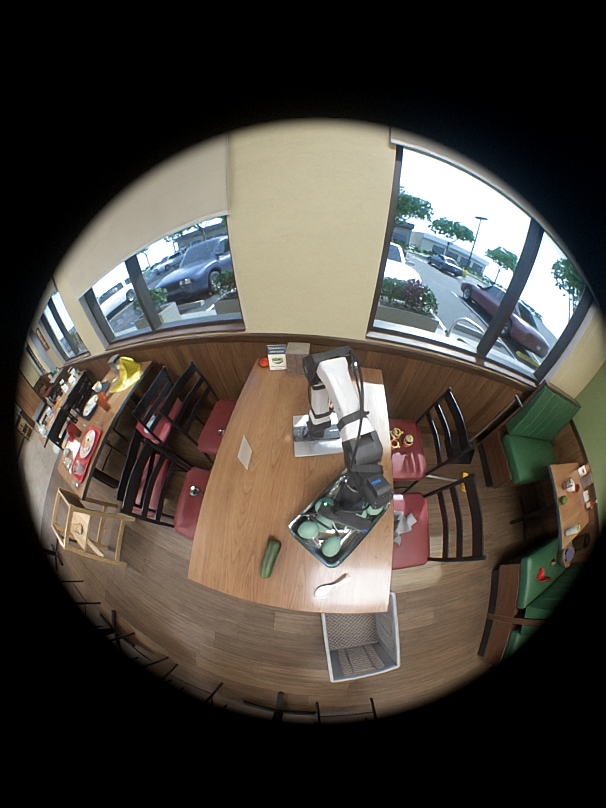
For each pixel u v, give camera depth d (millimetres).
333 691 398
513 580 613
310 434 800
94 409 838
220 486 682
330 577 518
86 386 1075
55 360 1008
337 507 411
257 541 579
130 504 530
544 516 1010
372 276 704
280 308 898
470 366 984
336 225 520
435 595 893
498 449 1304
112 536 910
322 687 433
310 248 622
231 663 516
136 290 733
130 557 864
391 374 1192
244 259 661
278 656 630
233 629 733
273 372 1041
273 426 848
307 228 540
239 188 343
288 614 866
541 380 923
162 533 1079
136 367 1090
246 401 922
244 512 635
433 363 1054
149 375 1392
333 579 514
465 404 1302
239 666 510
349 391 406
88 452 641
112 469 1296
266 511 644
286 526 618
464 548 1087
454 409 863
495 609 593
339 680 352
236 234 546
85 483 548
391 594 700
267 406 908
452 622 702
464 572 962
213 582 466
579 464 662
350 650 680
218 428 1122
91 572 551
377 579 509
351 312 883
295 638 747
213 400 1648
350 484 448
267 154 205
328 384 427
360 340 1014
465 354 987
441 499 784
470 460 1528
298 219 504
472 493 612
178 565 959
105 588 536
